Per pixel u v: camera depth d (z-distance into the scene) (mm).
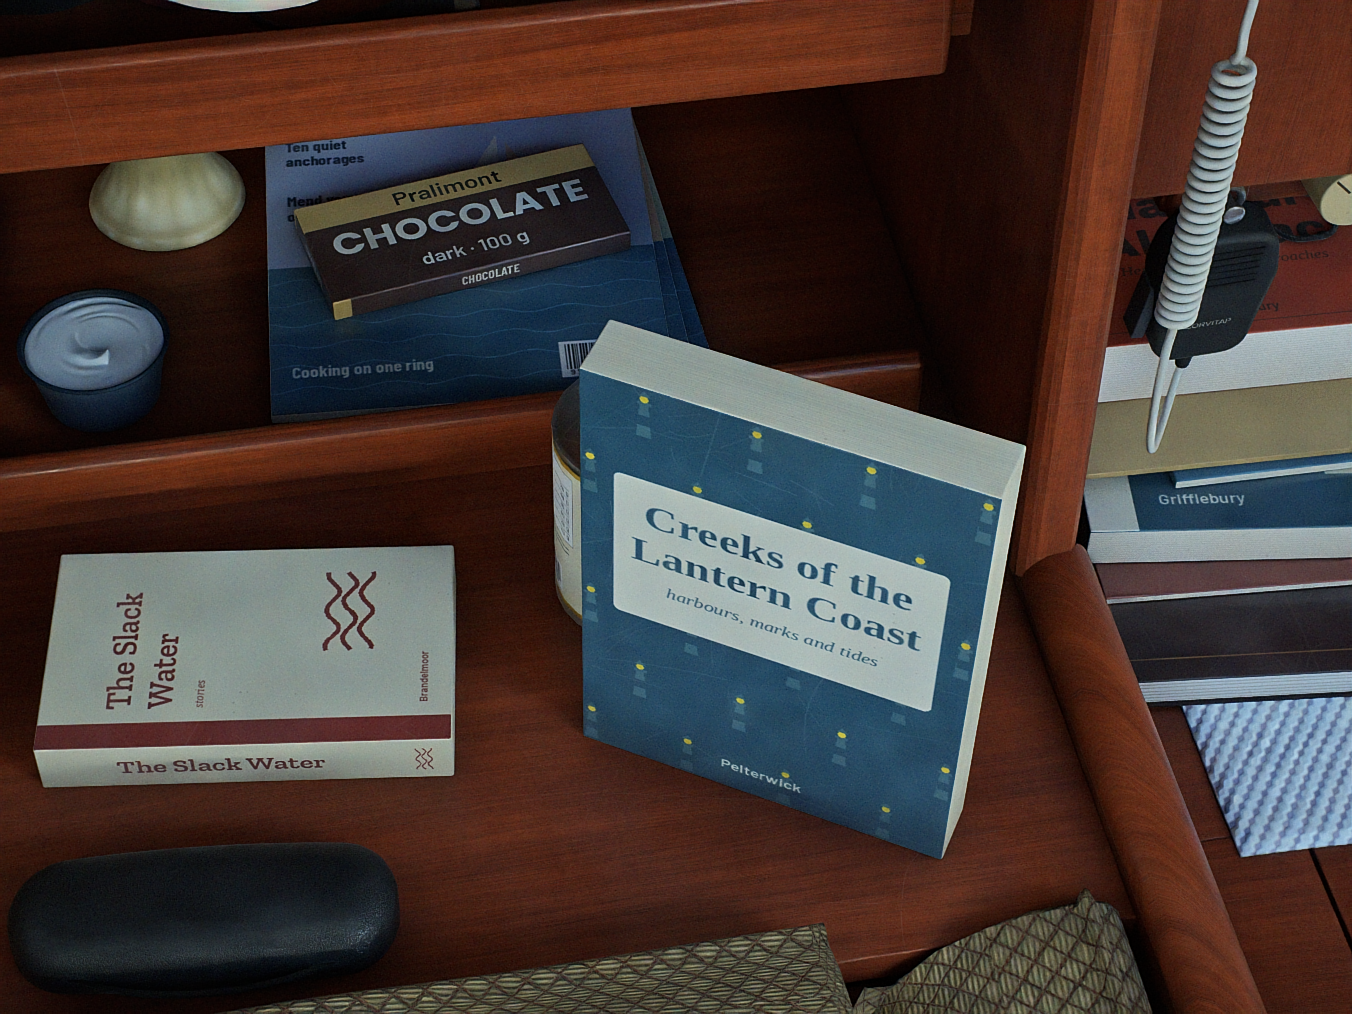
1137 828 1116
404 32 1055
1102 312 1114
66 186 1408
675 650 1097
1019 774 1161
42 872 1078
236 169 1420
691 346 1003
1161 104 1088
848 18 1092
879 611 1027
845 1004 1025
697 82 1102
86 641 1165
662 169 1427
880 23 1097
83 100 1049
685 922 1106
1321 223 1316
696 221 1400
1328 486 1264
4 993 1077
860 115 1431
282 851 1084
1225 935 1079
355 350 1304
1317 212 1321
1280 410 1284
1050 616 1197
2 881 1113
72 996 1077
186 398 1305
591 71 1087
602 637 1111
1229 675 1222
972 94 1203
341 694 1148
